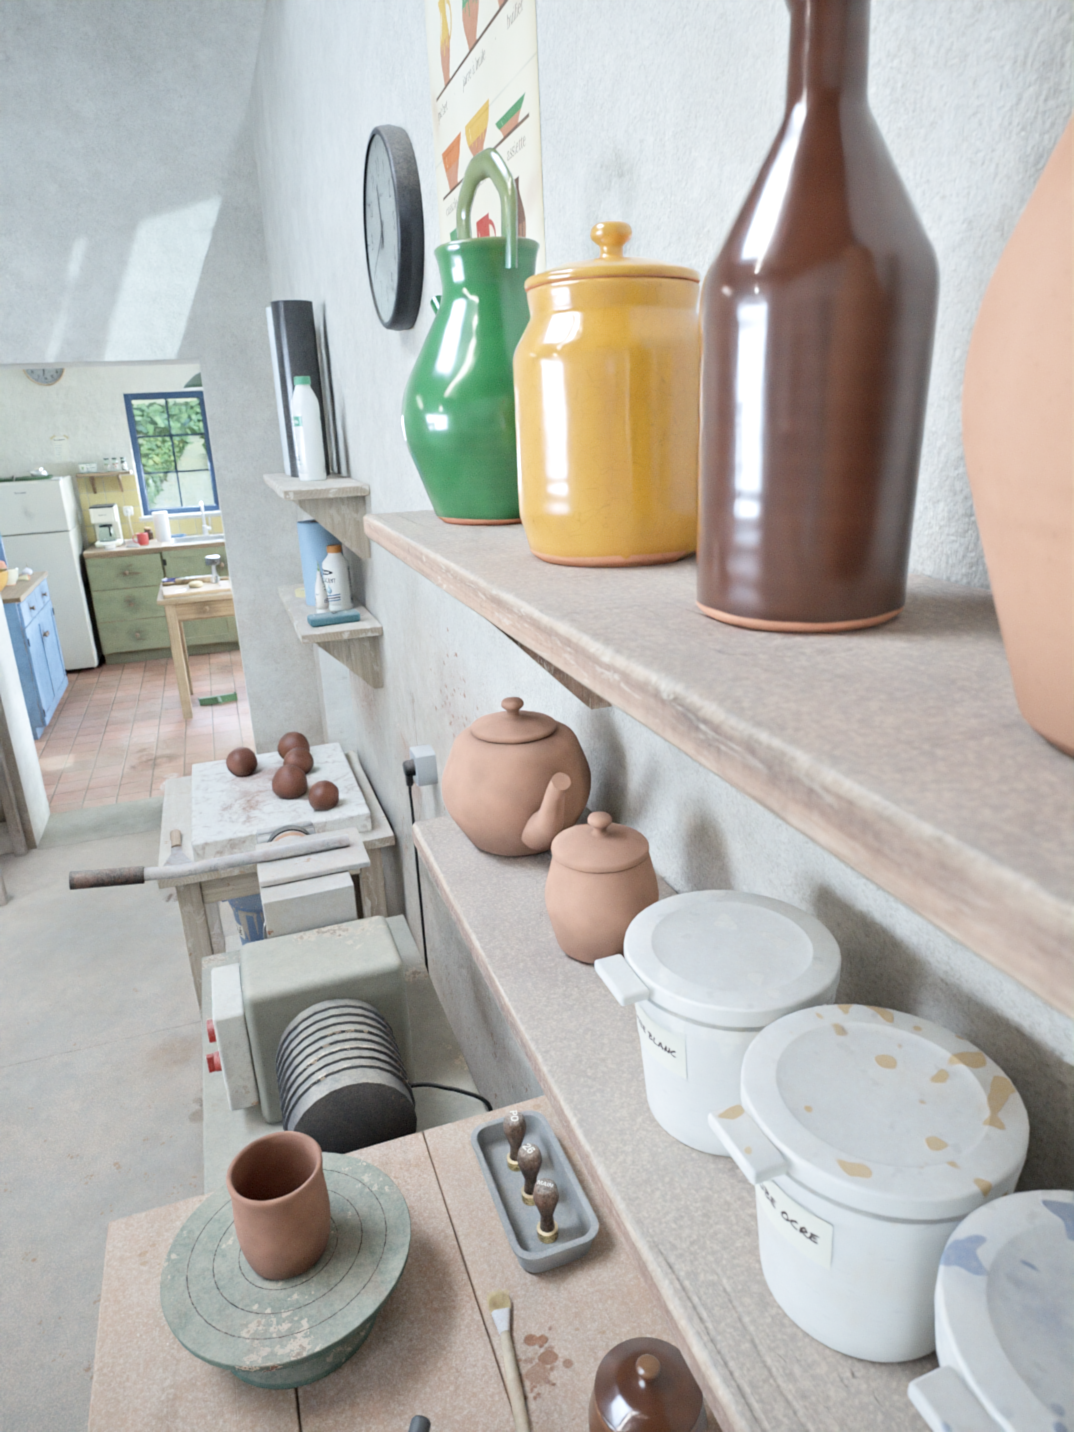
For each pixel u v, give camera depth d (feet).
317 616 7.297
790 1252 1.385
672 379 1.658
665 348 1.635
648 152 2.296
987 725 0.862
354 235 6.127
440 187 4.054
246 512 12.927
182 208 11.591
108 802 14.766
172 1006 9.522
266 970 4.466
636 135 2.341
